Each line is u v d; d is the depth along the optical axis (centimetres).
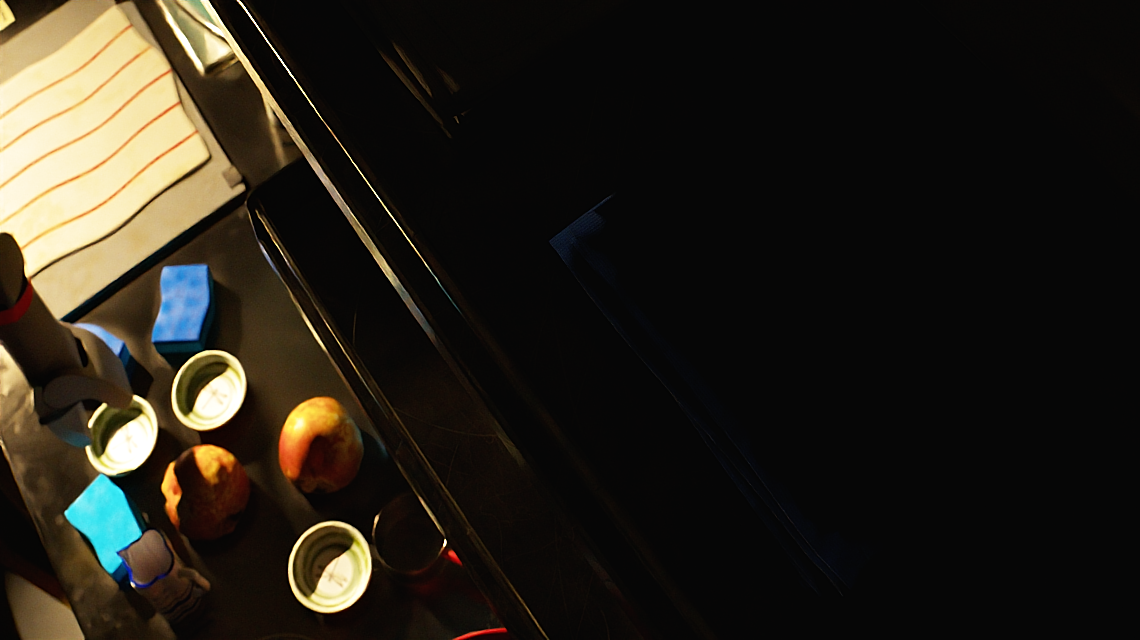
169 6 168.4
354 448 129.0
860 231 53.3
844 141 55.9
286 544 127.5
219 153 153.6
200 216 148.5
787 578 46.7
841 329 50.7
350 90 59.4
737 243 53.0
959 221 53.6
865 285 51.9
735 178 54.8
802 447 48.0
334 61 60.4
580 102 58.9
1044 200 56.1
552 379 51.2
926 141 55.7
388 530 128.0
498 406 50.6
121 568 123.5
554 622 76.5
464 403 84.5
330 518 129.1
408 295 53.7
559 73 58.8
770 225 53.5
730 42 61.0
